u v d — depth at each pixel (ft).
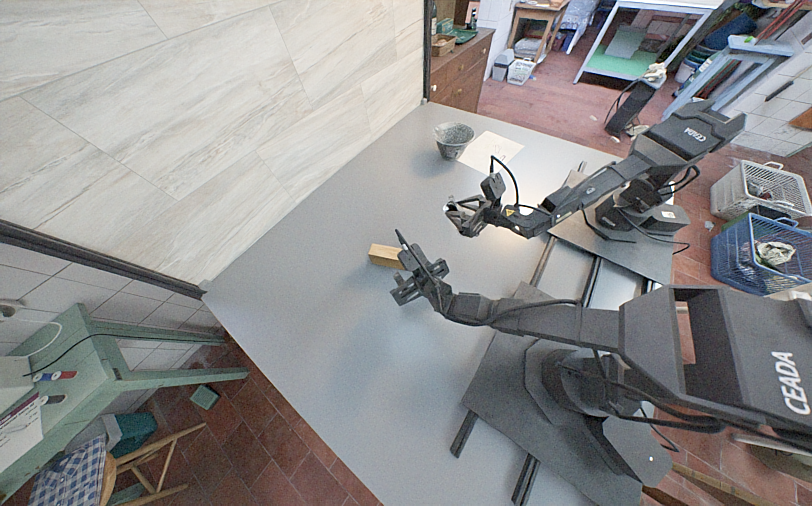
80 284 2.597
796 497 2.849
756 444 2.986
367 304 2.013
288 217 2.634
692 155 1.060
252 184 2.125
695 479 2.085
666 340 0.513
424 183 2.763
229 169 1.883
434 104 3.789
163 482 3.446
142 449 2.945
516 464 1.373
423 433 1.497
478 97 7.096
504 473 1.355
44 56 0.952
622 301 1.856
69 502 2.277
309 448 3.601
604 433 1.227
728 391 0.410
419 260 1.231
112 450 3.246
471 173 2.804
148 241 1.643
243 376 4.156
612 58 8.993
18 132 0.990
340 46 2.126
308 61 1.958
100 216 1.362
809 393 0.358
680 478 3.063
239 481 3.413
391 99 3.149
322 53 2.021
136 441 3.565
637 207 1.918
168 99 1.362
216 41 1.405
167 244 1.762
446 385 1.641
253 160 2.017
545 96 9.012
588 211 2.241
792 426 0.366
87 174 1.234
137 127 1.310
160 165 1.491
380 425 1.538
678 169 1.106
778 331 0.415
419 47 3.049
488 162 2.894
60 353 2.254
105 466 2.509
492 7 7.873
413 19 2.692
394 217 2.512
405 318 1.926
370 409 1.593
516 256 2.157
